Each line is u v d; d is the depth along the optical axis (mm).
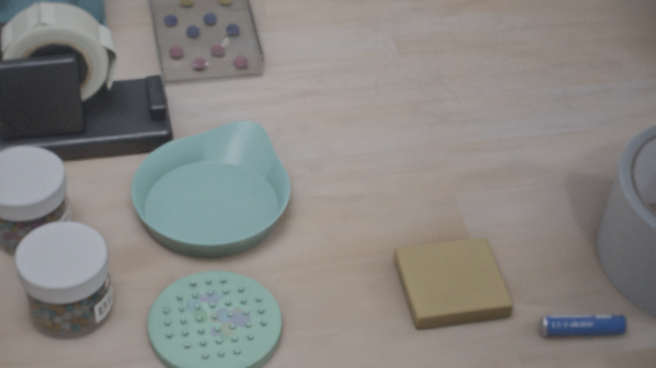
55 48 664
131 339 616
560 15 830
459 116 750
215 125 735
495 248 672
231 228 671
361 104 754
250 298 626
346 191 699
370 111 750
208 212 679
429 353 618
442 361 614
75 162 707
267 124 737
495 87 771
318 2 829
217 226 672
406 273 641
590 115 756
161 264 653
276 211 682
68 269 592
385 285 649
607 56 799
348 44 797
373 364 611
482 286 636
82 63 675
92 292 597
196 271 651
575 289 652
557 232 682
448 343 623
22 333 616
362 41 800
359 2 831
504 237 678
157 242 664
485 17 824
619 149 734
